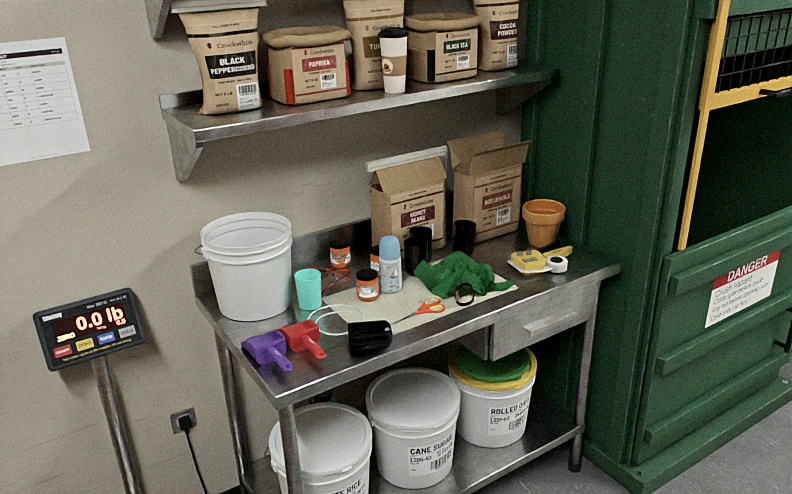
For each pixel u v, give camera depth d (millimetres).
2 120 1595
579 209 2291
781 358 2738
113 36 1665
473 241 2184
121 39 1678
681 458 2477
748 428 2723
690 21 1804
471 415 2304
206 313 1945
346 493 1960
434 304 1928
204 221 1967
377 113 2167
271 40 1716
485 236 2312
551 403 2559
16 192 1666
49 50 1598
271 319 1883
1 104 1582
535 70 2135
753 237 2313
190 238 1961
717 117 2772
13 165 1642
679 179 1998
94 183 1761
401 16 1910
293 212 2122
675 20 1814
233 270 1795
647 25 1924
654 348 2221
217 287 1862
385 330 1705
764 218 2340
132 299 1841
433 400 2160
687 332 2287
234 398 2137
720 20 1769
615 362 2375
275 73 1784
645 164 2052
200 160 1897
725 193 2828
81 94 1671
